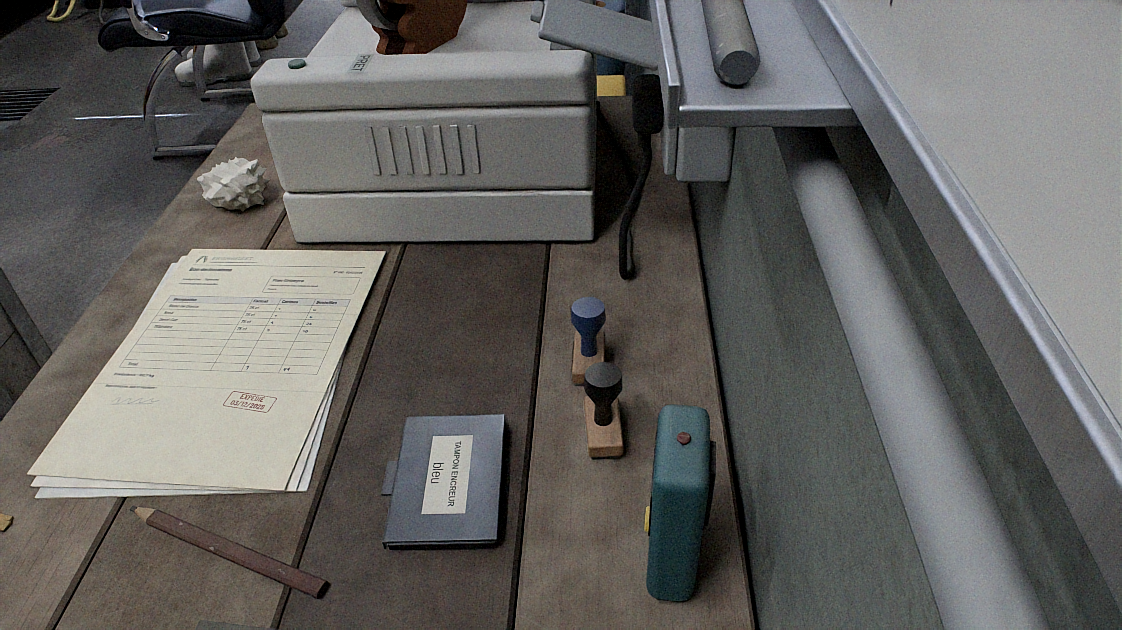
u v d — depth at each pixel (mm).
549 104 693
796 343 398
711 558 508
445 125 708
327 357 666
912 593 242
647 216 823
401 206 767
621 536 524
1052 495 165
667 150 601
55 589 506
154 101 2457
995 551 153
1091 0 125
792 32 297
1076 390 127
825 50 272
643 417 606
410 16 768
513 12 890
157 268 788
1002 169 156
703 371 642
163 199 2377
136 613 492
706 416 444
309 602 494
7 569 519
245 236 826
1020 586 148
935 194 181
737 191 578
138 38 2306
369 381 648
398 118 706
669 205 838
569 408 616
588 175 736
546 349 670
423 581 503
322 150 731
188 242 823
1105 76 122
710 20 278
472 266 767
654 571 463
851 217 246
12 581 511
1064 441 128
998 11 156
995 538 156
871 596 281
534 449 586
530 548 520
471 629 476
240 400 630
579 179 737
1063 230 134
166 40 2259
